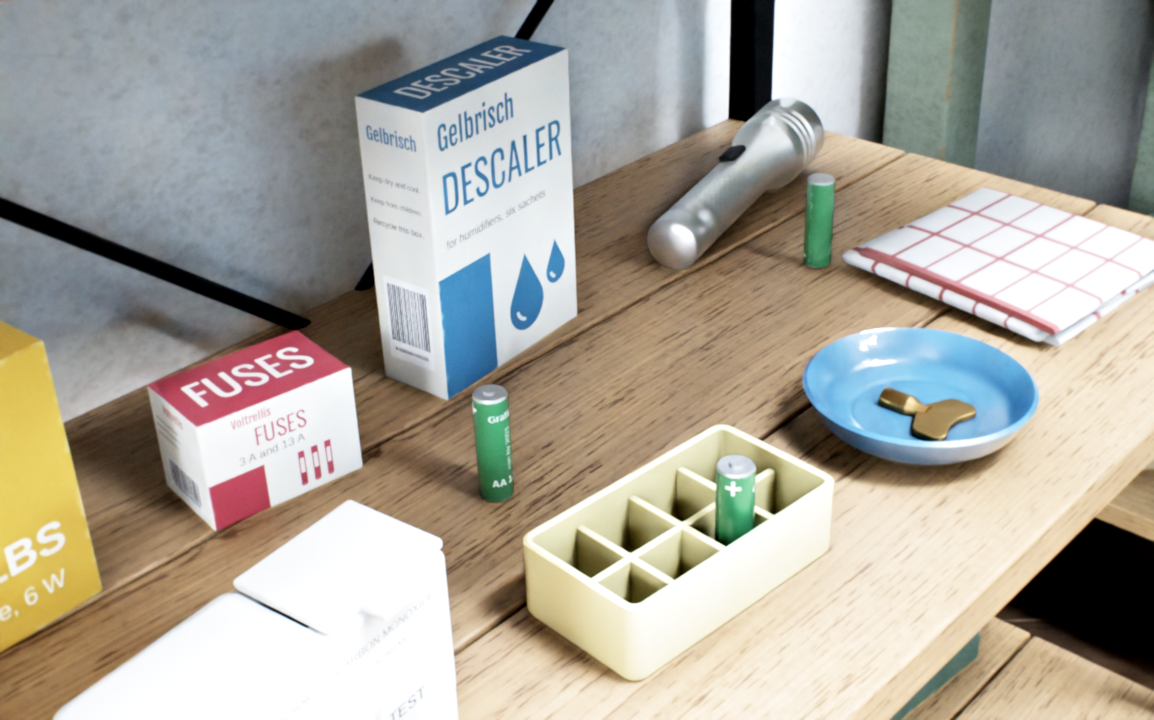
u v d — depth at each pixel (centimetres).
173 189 72.0
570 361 71.2
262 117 74.6
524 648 53.2
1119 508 115.2
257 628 42.6
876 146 93.9
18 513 52.6
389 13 78.6
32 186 66.4
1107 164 159.6
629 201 87.5
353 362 71.7
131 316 72.5
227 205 74.7
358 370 71.0
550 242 71.4
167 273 67.7
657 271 79.3
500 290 69.2
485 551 58.3
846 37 112.8
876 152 93.0
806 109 88.3
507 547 58.5
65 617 55.8
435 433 65.9
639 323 74.3
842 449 63.9
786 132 86.1
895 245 77.6
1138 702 95.1
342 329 74.7
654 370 70.2
